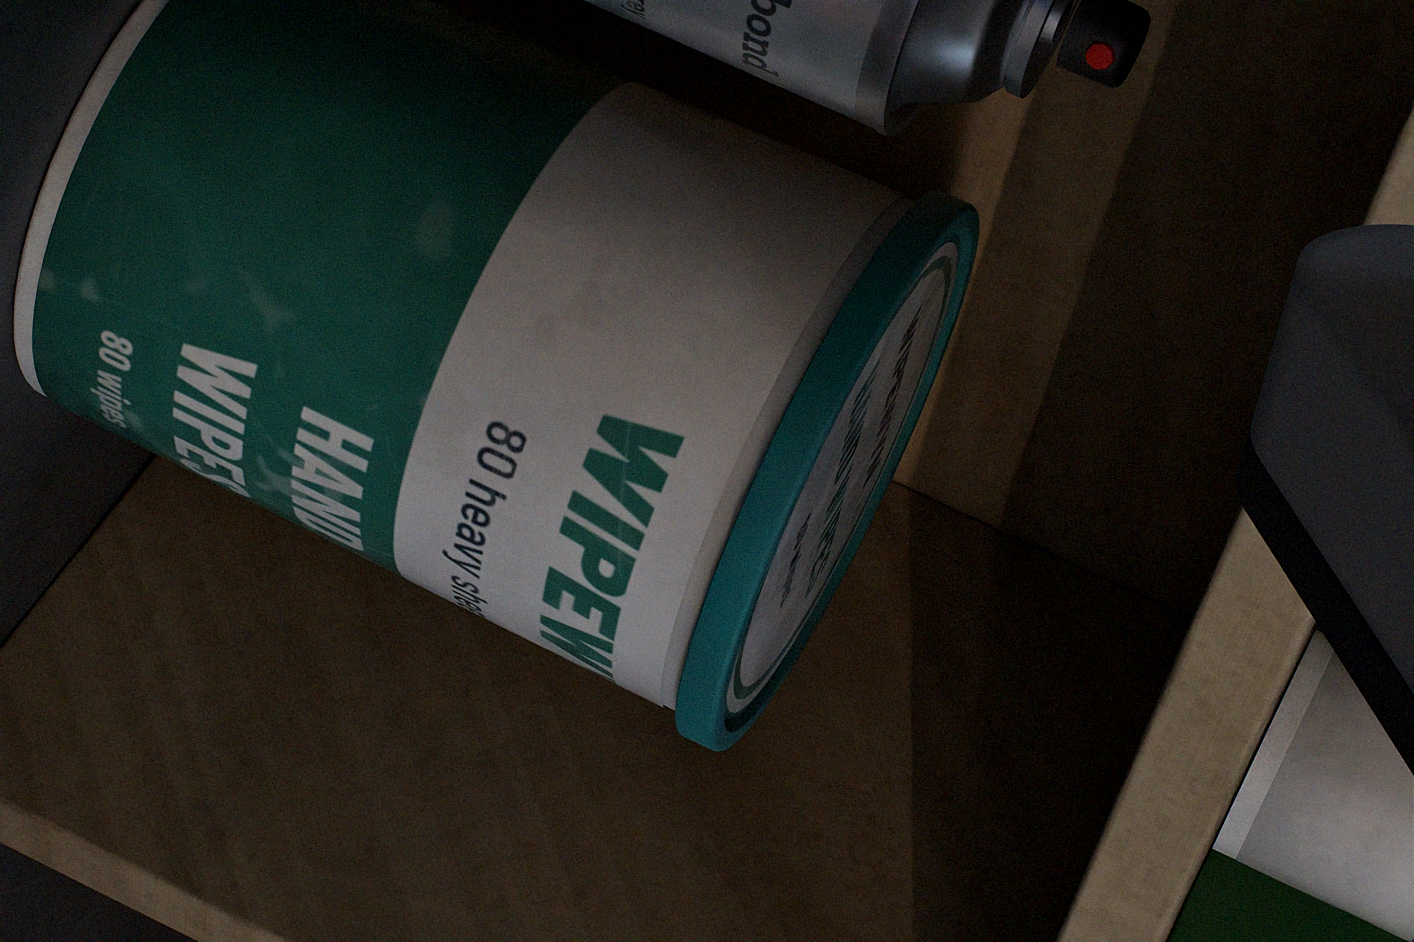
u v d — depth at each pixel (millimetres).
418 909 821
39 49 720
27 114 728
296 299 738
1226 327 840
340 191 737
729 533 720
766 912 835
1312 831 710
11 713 838
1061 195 834
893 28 661
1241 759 624
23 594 852
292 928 813
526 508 734
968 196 847
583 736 859
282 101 744
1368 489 91
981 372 885
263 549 880
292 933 812
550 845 837
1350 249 98
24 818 823
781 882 840
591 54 870
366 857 828
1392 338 94
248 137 742
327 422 744
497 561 746
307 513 769
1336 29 769
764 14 670
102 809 825
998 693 886
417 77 750
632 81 777
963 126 833
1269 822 713
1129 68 685
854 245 736
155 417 767
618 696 868
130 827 823
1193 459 873
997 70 677
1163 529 894
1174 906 659
